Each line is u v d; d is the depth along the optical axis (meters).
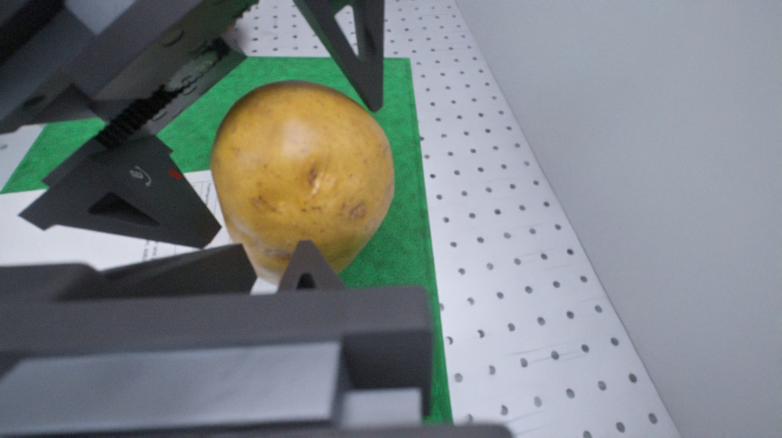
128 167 0.104
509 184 0.283
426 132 0.310
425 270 0.234
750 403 0.153
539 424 0.193
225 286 0.083
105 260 0.224
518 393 0.200
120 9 0.064
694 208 0.164
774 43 0.125
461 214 0.265
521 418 0.194
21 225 0.234
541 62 0.270
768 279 0.138
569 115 0.246
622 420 0.196
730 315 0.155
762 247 0.139
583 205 0.246
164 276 0.062
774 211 0.133
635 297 0.210
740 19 0.134
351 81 0.106
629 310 0.217
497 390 0.201
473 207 0.269
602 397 0.202
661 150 0.177
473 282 0.236
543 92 0.273
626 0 0.184
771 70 0.127
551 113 0.267
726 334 0.159
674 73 0.164
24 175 0.258
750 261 0.144
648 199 0.190
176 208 0.111
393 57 0.360
